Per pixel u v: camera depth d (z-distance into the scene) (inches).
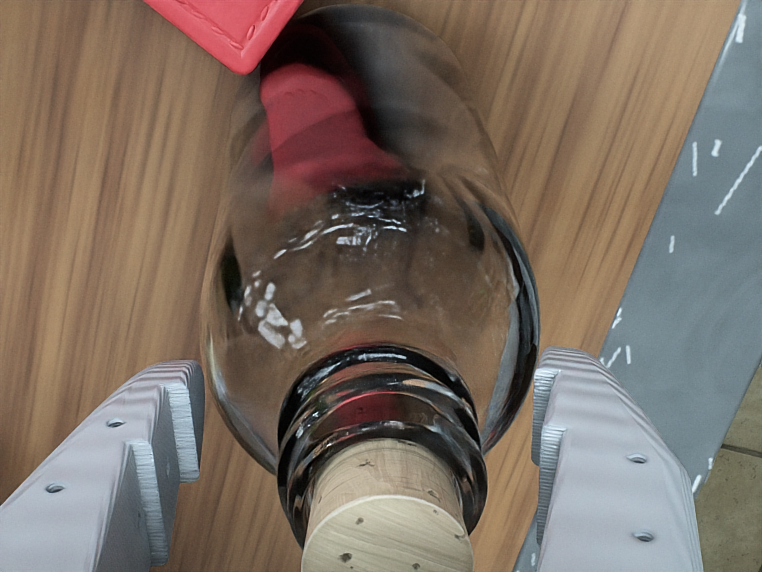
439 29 7.19
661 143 7.61
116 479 4.01
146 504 4.34
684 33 7.29
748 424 50.92
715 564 54.33
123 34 7.09
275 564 8.96
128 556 4.08
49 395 8.18
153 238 7.70
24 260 7.71
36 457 8.40
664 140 7.60
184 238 7.71
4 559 3.66
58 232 7.64
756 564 54.48
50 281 7.79
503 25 7.20
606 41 7.28
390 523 3.83
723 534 53.57
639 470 3.97
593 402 4.34
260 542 8.86
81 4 7.00
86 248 7.70
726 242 7.92
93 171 7.47
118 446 4.17
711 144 7.60
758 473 52.14
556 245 7.89
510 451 8.62
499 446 8.59
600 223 7.84
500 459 8.65
